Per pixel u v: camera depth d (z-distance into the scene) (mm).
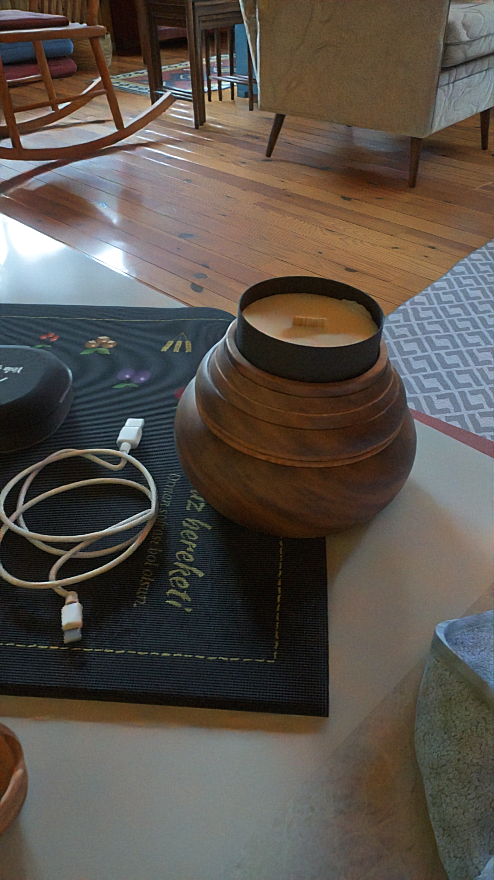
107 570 389
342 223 2021
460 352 1416
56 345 606
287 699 328
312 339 382
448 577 389
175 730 320
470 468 464
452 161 2482
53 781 303
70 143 2803
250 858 275
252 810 291
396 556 402
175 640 357
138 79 3825
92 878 272
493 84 2330
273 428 369
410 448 410
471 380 1331
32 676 341
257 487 377
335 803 291
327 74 2182
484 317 1533
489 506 434
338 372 366
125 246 1921
